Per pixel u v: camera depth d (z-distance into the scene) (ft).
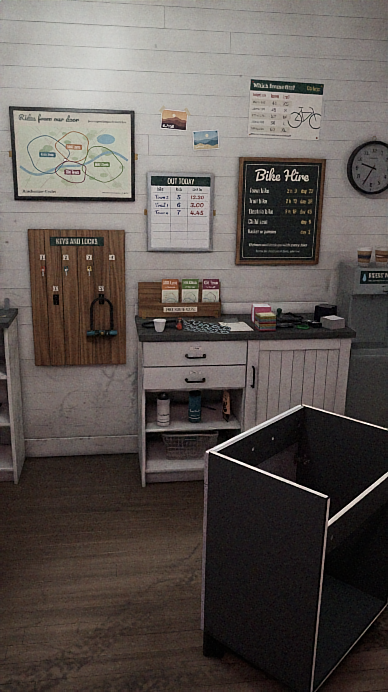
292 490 5.798
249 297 11.880
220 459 6.354
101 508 10.321
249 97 10.845
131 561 8.912
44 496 10.670
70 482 11.175
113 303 11.470
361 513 6.276
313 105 11.031
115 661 7.066
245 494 6.217
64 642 7.338
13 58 10.151
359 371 11.567
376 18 10.775
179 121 10.785
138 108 10.638
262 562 6.245
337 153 11.340
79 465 11.840
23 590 8.243
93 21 10.162
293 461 8.004
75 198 10.851
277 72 10.794
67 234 11.001
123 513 10.180
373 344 11.876
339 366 10.852
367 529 7.547
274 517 6.016
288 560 6.005
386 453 7.167
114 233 11.112
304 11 10.576
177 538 9.503
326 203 11.573
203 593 6.978
